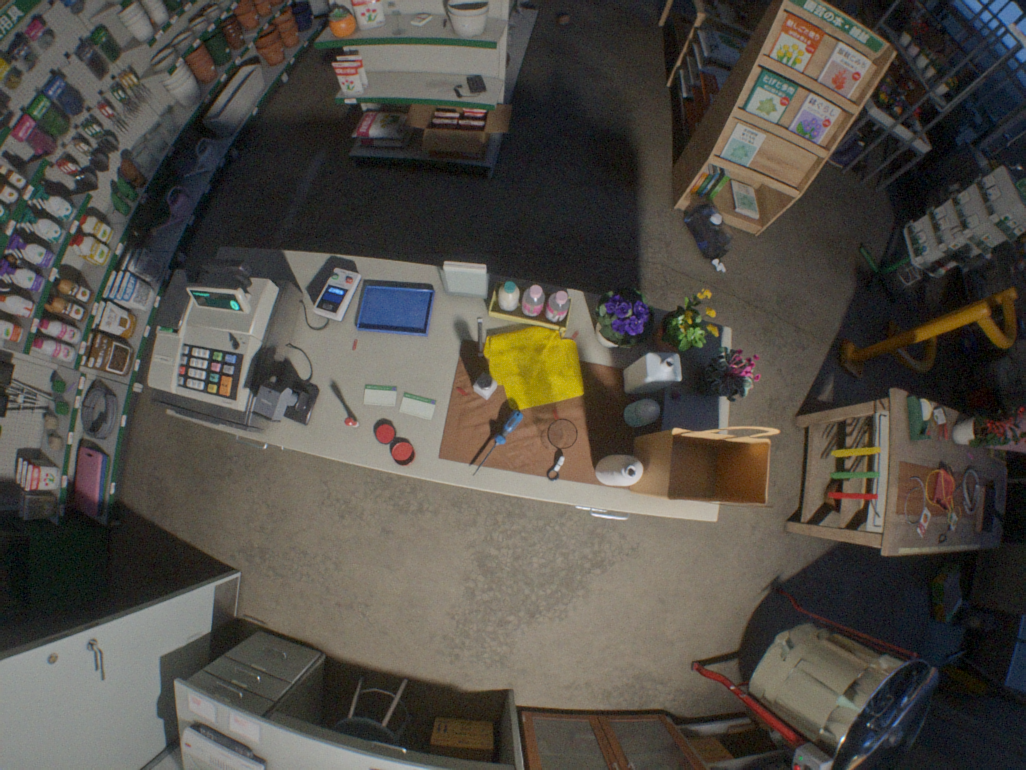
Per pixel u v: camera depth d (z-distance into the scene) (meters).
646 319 0.945
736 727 1.499
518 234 2.073
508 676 1.669
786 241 2.188
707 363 1.094
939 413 1.197
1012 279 1.588
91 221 1.289
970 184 1.893
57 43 0.675
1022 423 0.946
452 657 1.677
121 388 1.698
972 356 2.111
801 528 1.711
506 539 1.795
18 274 0.902
